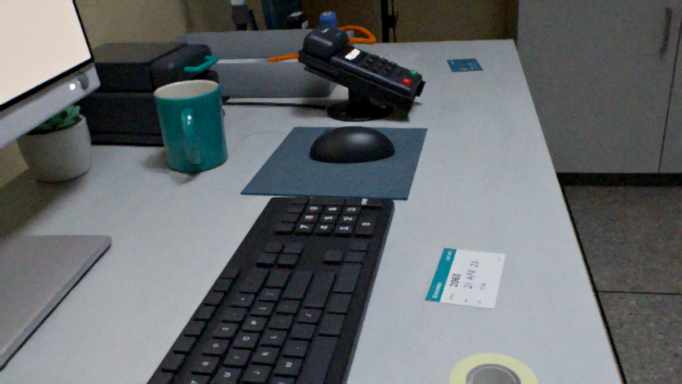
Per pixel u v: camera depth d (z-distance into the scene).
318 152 0.799
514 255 0.581
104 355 0.492
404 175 0.747
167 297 0.557
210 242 0.640
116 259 0.622
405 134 0.867
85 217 0.710
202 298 0.552
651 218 2.129
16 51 0.600
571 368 0.445
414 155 0.799
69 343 0.508
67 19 0.685
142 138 0.891
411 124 0.910
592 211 2.199
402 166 0.771
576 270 0.553
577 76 2.165
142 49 0.916
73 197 0.761
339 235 0.597
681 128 2.185
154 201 0.736
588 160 2.284
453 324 0.497
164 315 0.533
